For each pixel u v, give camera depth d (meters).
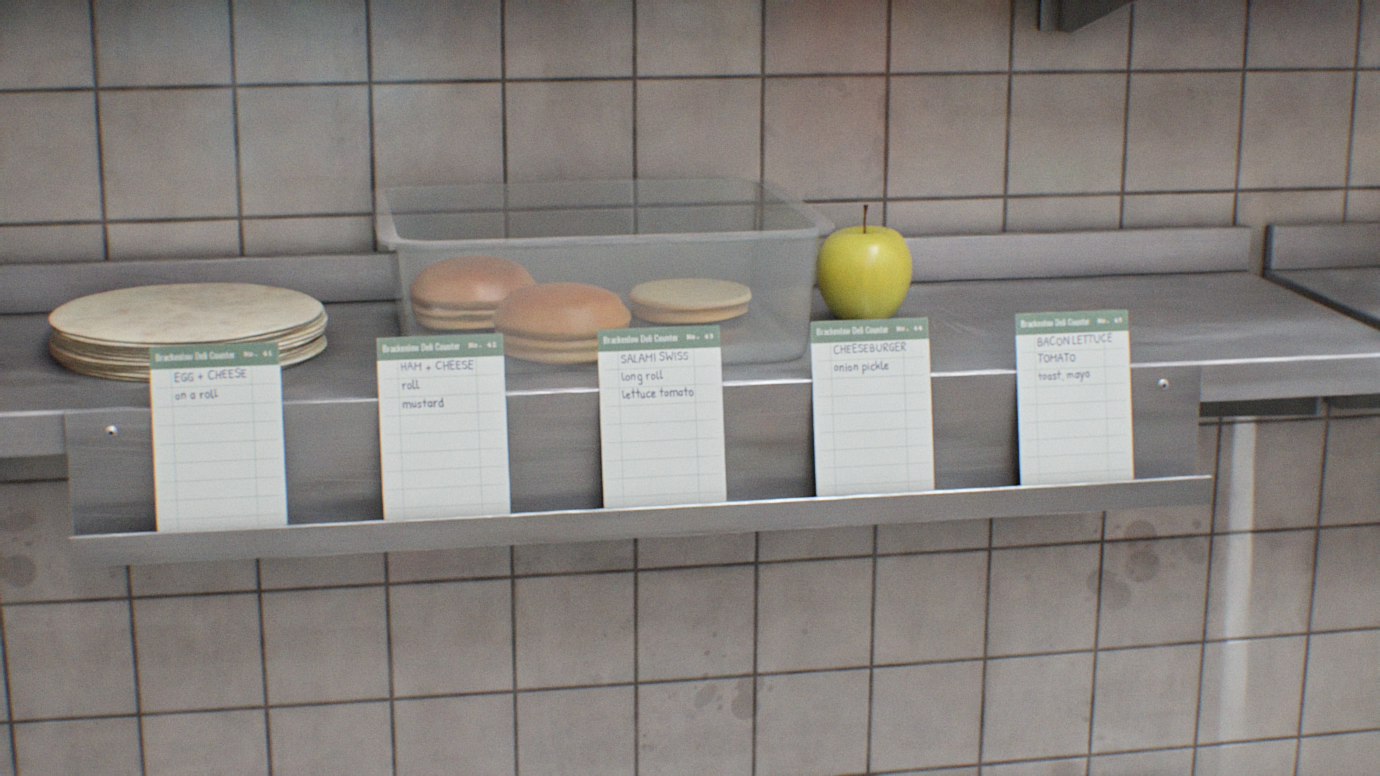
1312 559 1.930
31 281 1.635
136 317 1.491
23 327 1.595
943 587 1.866
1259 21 1.789
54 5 1.604
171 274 1.654
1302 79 1.809
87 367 1.446
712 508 1.424
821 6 1.715
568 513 1.405
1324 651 1.957
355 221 1.689
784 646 1.852
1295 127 1.819
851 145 1.749
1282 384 1.518
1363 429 1.906
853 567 1.845
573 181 1.713
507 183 1.704
